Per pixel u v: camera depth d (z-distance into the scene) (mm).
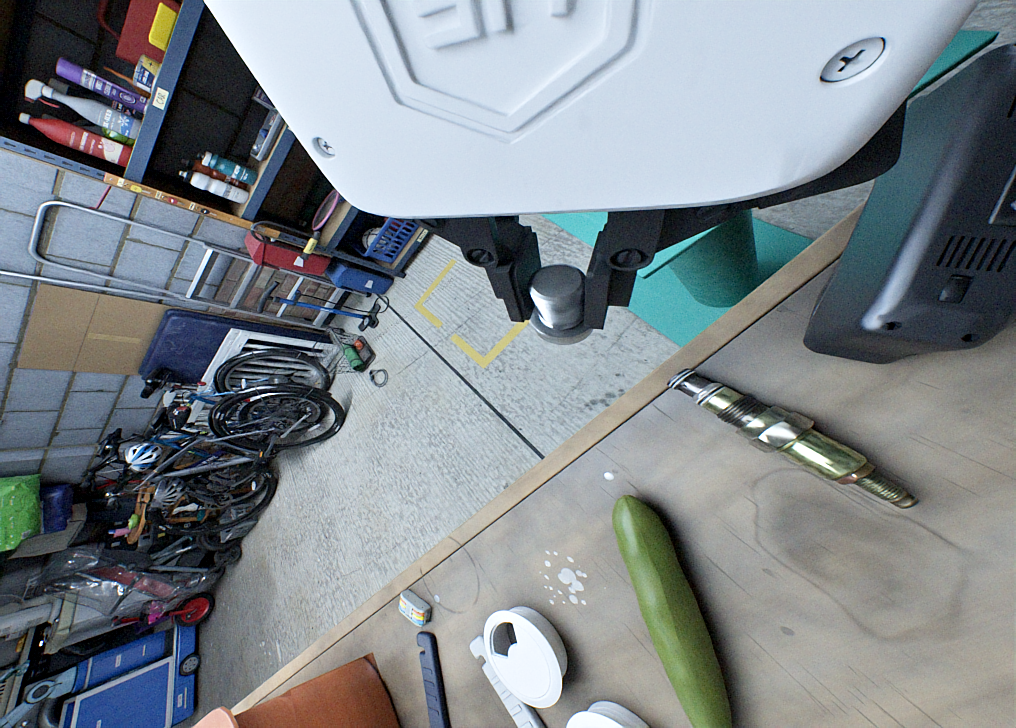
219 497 2295
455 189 72
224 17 55
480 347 1565
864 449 194
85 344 1872
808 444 189
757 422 202
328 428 2264
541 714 268
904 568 176
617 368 1147
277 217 1894
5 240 1453
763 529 212
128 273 1752
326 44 53
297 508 2280
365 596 1667
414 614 353
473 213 77
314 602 1919
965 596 163
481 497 1373
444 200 76
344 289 2169
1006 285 140
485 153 62
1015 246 139
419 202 79
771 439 197
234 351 2055
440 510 1492
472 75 51
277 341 2136
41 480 2280
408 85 55
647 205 63
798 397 216
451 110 56
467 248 109
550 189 65
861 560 185
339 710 332
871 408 196
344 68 55
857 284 175
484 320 1588
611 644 249
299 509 2260
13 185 1353
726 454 232
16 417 2001
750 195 56
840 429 201
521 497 322
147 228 1606
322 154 75
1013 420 166
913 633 170
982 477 167
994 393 171
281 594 2158
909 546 176
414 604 358
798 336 223
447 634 338
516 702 274
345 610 1737
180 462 2792
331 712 328
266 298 1774
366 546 1748
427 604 360
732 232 565
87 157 1337
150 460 2008
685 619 205
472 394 1530
